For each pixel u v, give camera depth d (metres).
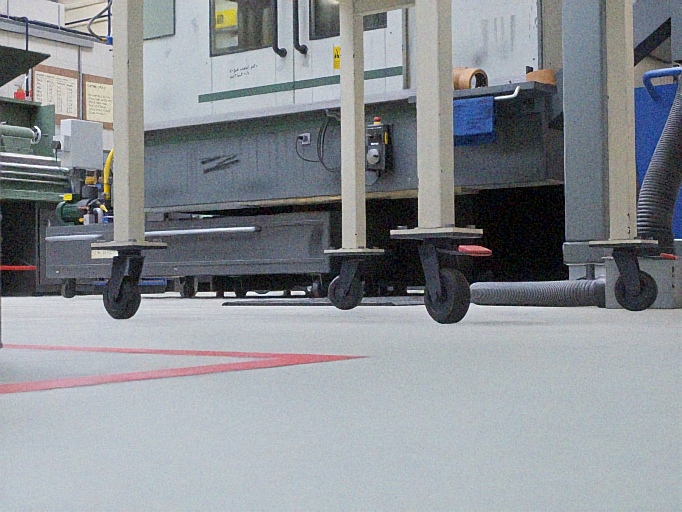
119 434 0.461
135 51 2.067
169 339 1.275
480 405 0.555
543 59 4.169
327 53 4.672
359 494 0.324
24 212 7.626
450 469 0.365
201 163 5.130
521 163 4.195
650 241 2.218
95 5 12.387
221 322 1.838
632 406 0.543
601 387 0.641
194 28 5.171
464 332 1.368
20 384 0.698
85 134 6.071
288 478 0.352
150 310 2.805
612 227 2.239
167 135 5.258
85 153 6.067
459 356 0.924
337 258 4.852
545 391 0.622
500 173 4.245
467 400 0.579
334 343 1.148
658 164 2.461
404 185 4.493
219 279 5.976
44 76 8.754
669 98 3.564
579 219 2.745
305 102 4.724
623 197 2.226
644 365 0.804
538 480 0.343
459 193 4.546
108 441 0.441
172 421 0.503
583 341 1.133
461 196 5.085
